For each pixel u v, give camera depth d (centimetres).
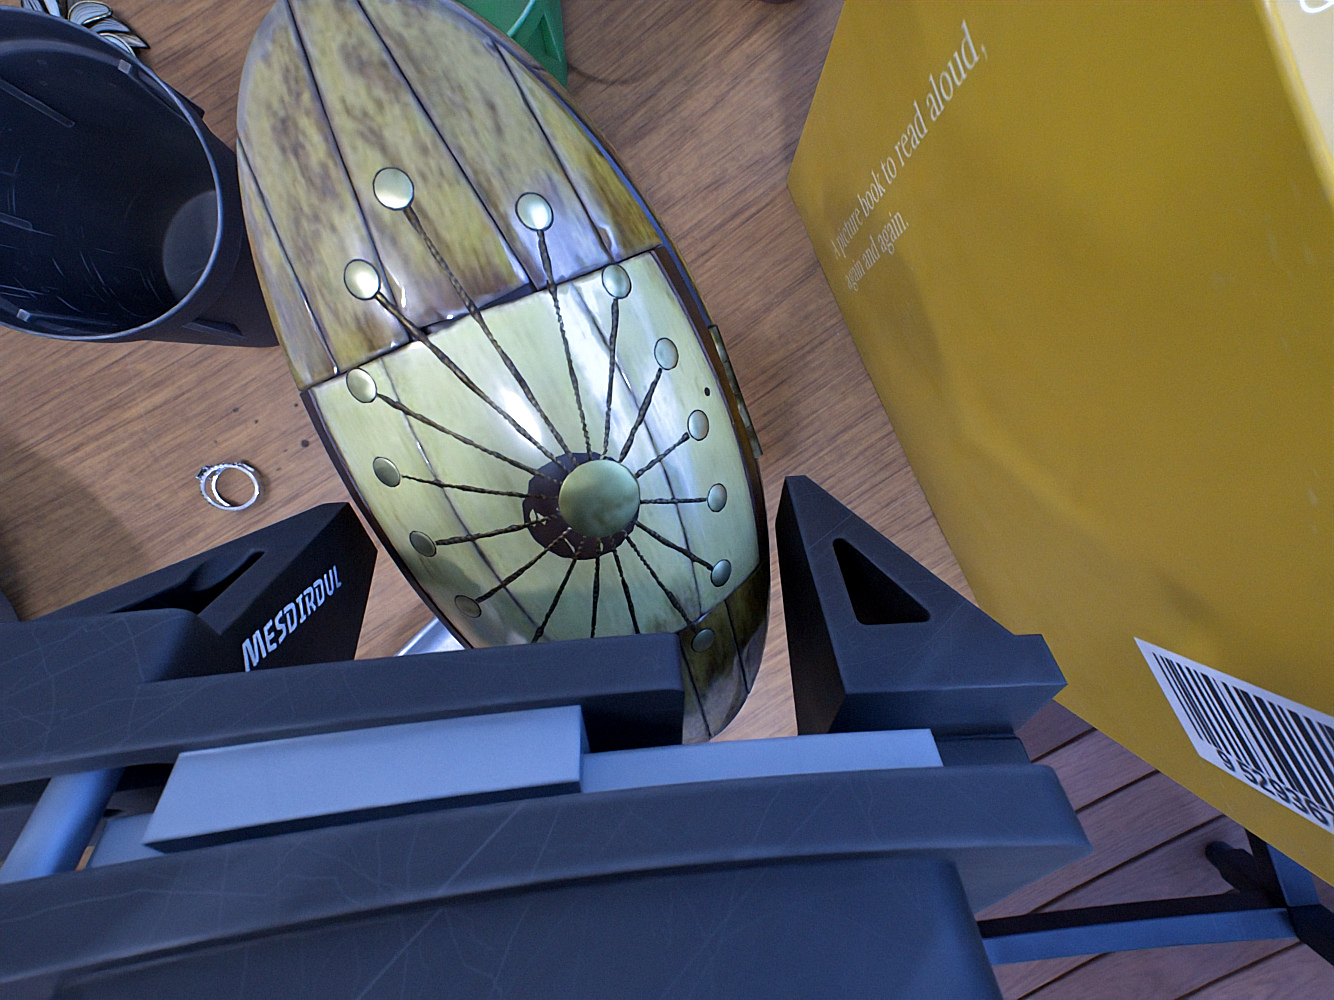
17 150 26.0
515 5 30.0
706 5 30.1
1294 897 103.8
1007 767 7.4
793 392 30.8
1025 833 7.0
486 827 6.9
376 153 9.5
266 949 6.7
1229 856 114.0
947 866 7.3
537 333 10.0
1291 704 15.1
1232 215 11.0
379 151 9.5
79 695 7.8
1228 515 13.8
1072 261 14.5
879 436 30.8
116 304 28.2
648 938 6.7
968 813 7.1
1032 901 119.2
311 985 6.6
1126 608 19.0
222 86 30.9
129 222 29.7
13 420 32.0
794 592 13.2
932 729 11.8
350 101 9.5
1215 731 18.2
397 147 9.5
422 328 9.9
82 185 27.9
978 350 19.8
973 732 12.1
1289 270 10.6
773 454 31.0
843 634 11.0
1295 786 16.5
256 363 31.6
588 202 10.4
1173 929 104.6
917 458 29.3
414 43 9.7
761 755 8.2
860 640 11.0
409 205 9.6
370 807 7.3
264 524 32.0
